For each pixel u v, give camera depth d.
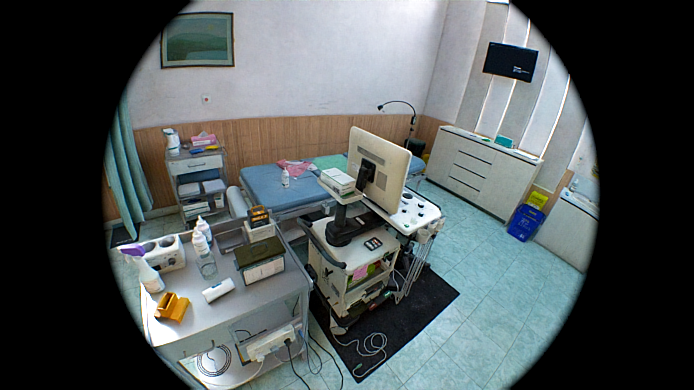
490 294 1.910
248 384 1.126
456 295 1.872
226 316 0.720
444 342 1.498
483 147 2.974
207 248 0.899
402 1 2.716
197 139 1.989
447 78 3.580
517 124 2.880
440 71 3.647
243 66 2.078
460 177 3.362
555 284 2.052
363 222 1.358
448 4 3.173
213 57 1.872
